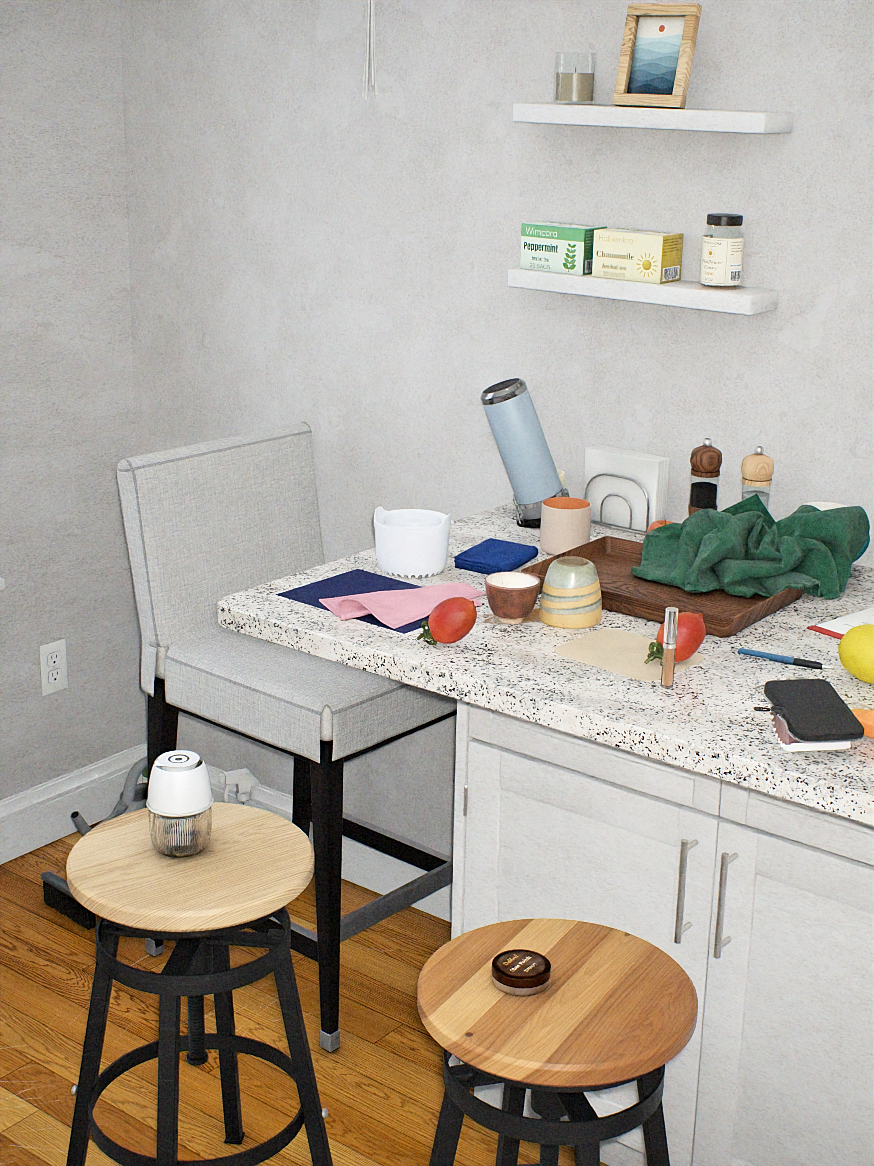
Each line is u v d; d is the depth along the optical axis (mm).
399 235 3061
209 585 3040
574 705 2043
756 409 2689
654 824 2335
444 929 3337
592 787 2389
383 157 3043
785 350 2634
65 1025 2986
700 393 2746
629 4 2607
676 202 2693
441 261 3015
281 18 3117
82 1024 2990
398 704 2844
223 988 2227
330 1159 2429
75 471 3527
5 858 3569
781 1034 2291
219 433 3475
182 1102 2774
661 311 2757
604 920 2440
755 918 2274
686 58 2545
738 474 2737
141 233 3484
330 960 2863
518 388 2727
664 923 2373
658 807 2324
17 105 3225
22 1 3186
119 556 3676
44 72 3259
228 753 3690
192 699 2937
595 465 2816
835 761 1895
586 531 2641
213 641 2999
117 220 3479
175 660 2946
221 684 2873
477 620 2343
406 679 2195
